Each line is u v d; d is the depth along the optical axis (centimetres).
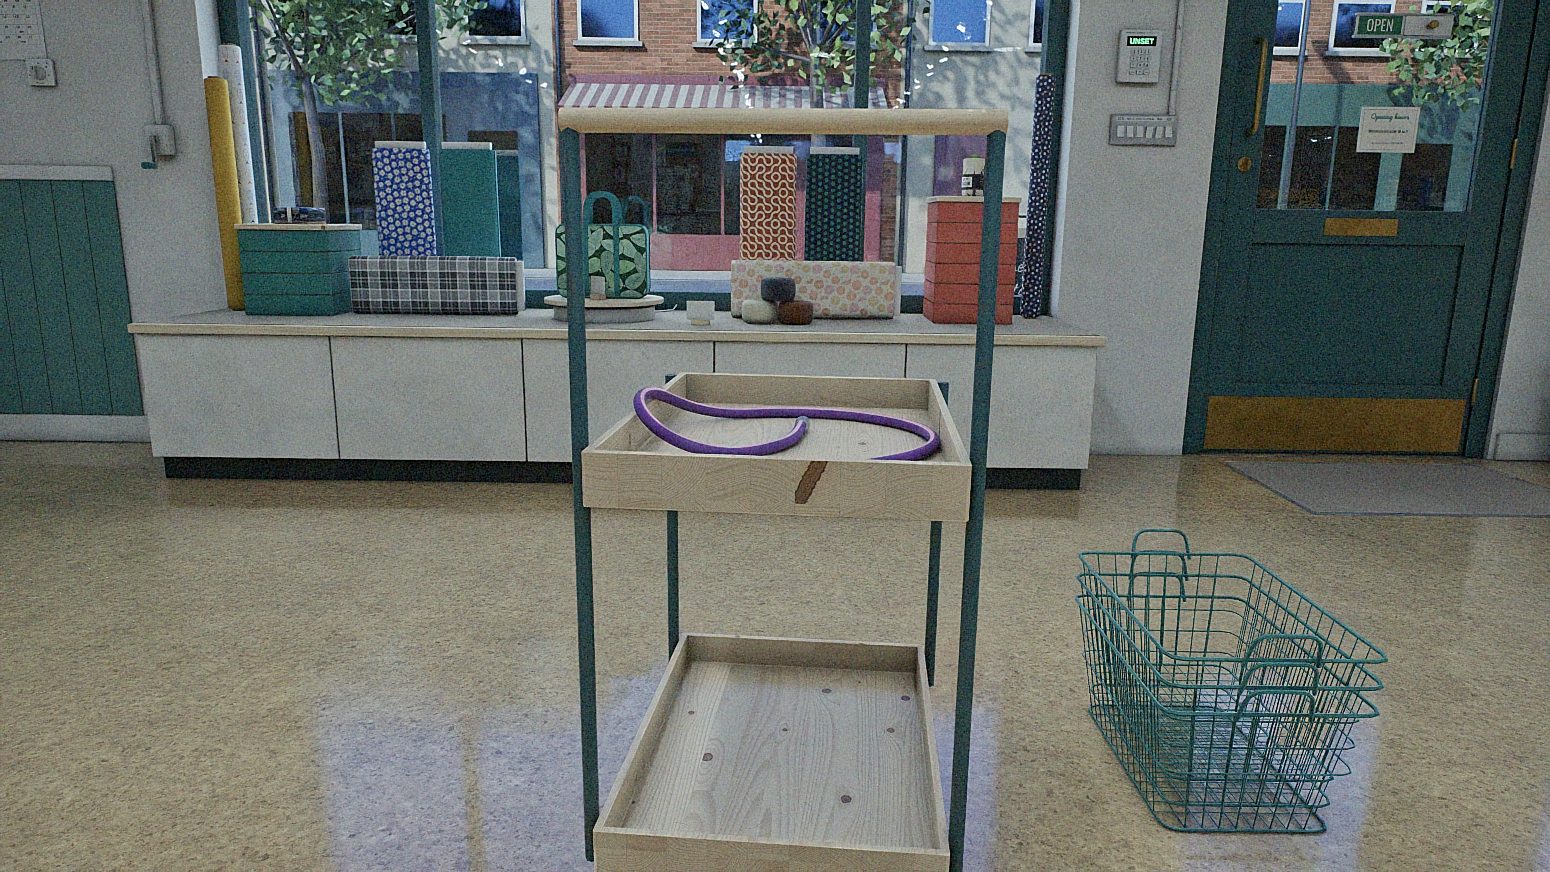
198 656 185.3
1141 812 140.1
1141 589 225.9
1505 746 159.3
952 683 178.5
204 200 340.1
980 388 96.7
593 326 302.8
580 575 104.7
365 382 299.0
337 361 297.7
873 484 97.4
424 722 162.3
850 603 215.3
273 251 318.0
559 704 168.9
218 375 298.6
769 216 337.4
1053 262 354.1
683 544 252.9
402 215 337.3
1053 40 340.9
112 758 150.3
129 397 353.9
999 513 283.7
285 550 244.3
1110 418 355.9
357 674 178.9
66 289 345.7
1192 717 129.1
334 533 257.8
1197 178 338.0
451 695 171.5
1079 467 304.3
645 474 99.4
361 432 302.3
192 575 226.6
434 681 176.6
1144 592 224.1
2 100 333.2
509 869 126.0
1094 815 139.2
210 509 277.2
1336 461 352.5
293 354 297.2
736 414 139.6
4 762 148.8
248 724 160.9
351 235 337.6
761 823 118.2
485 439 302.7
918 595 220.4
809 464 97.6
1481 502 301.1
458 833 133.2
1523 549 258.0
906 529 267.7
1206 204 339.9
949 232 319.2
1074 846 132.2
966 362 297.4
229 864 126.2
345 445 303.2
